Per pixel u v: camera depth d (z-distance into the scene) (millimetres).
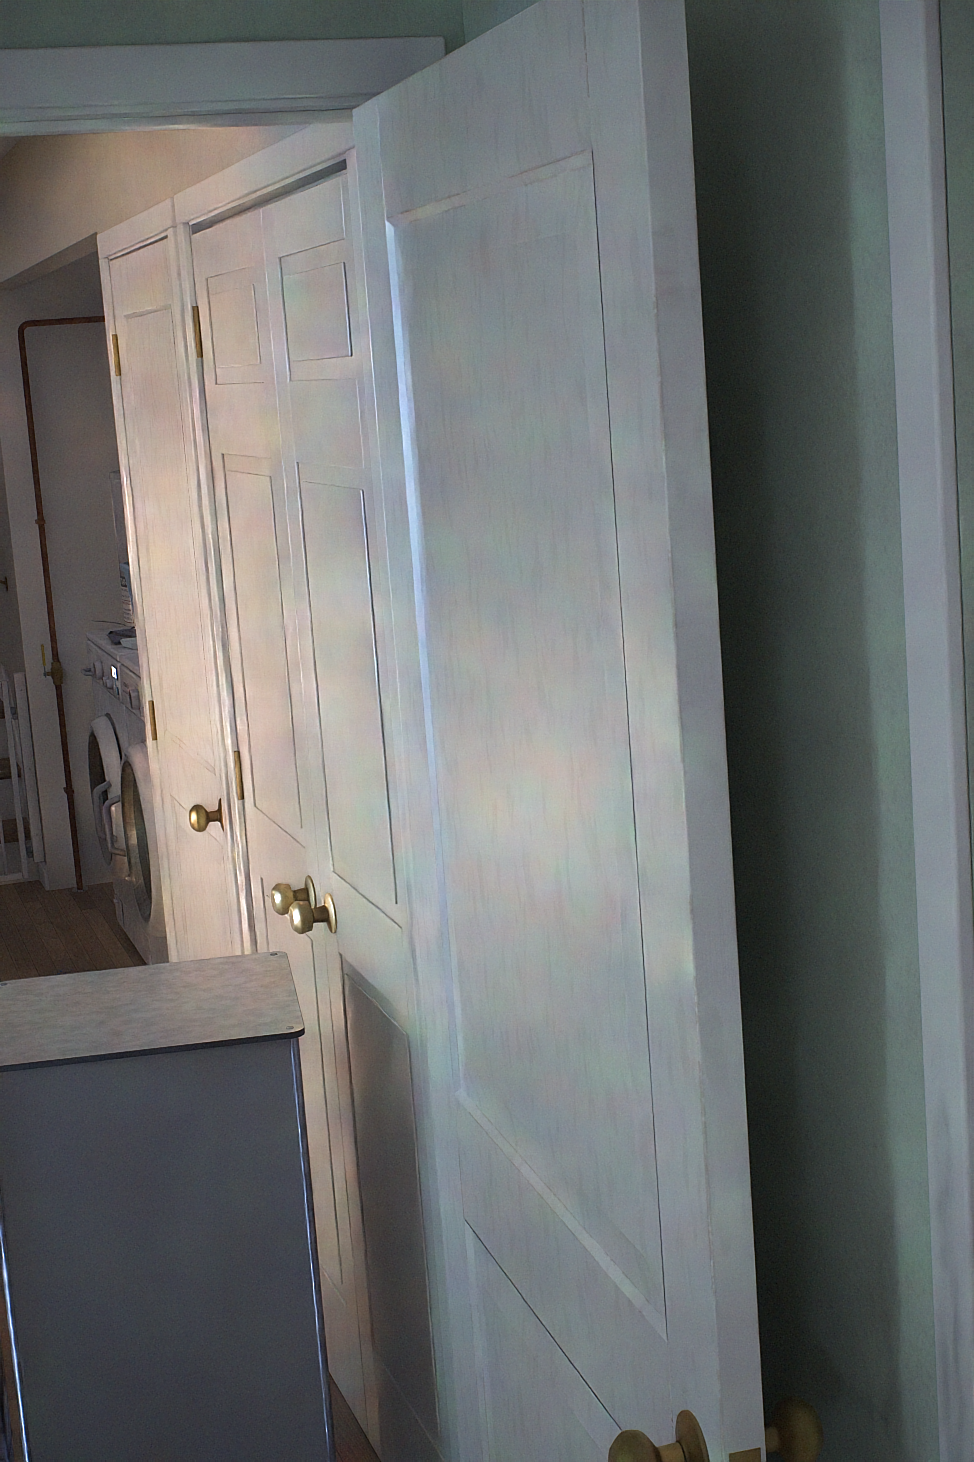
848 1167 1742
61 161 5324
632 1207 1782
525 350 1794
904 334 1466
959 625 1466
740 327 1746
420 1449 3298
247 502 3688
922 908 1539
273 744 3723
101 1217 3035
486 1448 2407
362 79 2270
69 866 7859
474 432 1972
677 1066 1629
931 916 1528
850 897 1680
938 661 1476
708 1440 1659
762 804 1816
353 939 3317
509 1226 2177
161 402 4383
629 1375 1839
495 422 1903
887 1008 1643
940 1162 1559
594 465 1662
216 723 4130
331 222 2931
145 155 4213
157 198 4145
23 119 2209
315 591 3285
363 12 2276
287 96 2250
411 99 2044
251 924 4081
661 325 1496
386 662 2932
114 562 7762
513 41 1726
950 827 1488
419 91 2013
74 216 5225
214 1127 3040
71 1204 3026
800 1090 1812
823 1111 1774
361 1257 3536
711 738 1549
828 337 1604
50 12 2181
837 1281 1788
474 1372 2404
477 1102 2272
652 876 1634
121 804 6352
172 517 4422
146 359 4494
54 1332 3050
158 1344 3075
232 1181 3056
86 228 5063
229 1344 3091
